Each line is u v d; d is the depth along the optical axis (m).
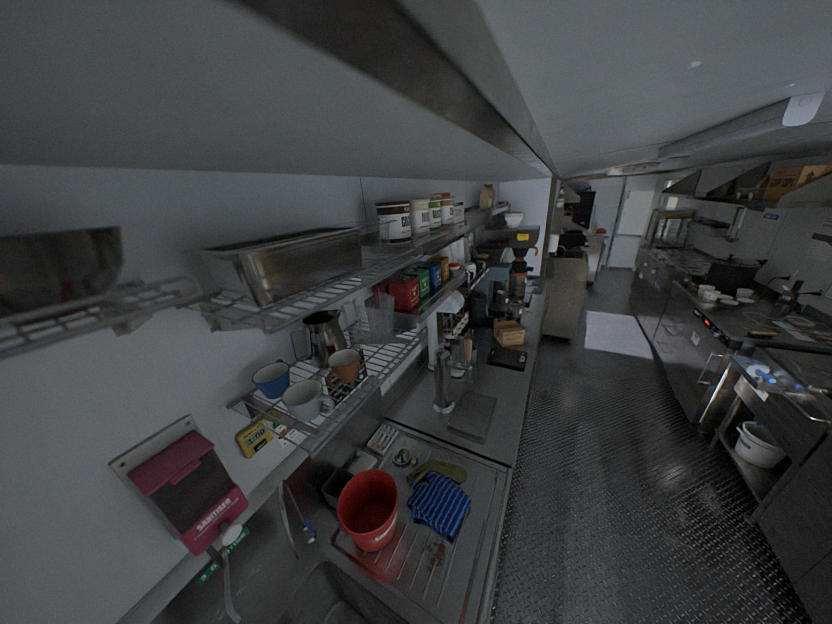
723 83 0.491
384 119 0.274
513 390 1.318
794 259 1.973
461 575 0.696
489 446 1.038
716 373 1.742
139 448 0.466
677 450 1.874
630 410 2.235
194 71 0.151
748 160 2.635
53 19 0.103
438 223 1.083
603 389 2.487
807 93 0.653
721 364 1.709
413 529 0.802
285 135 0.304
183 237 0.492
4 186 0.324
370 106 0.233
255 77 0.164
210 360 0.561
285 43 0.133
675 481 1.683
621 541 1.423
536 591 1.271
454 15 0.157
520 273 2.234
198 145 0.315
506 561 1.384
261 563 0.697
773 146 1.881
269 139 0.316
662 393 2.383
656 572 1.297
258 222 0.613
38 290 0.248
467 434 1.085
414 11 0.121
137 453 0.464
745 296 2.128
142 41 0.121
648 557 1.352
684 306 2.366
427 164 0.699
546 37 0.246
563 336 3.227
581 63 0.314
